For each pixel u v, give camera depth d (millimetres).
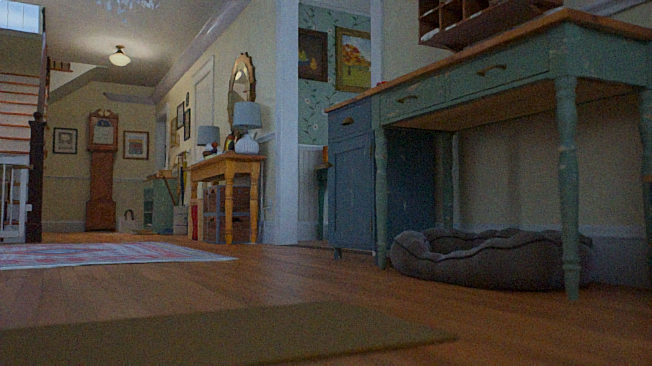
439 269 1772
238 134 5094
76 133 9417
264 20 4893
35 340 913
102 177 9355
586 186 1888
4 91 7352
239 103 4532
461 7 2295
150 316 1125
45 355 812
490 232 2082
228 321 1065
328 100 5545
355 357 827
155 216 7740
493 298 1441
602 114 1843
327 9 5608
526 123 2134
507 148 2218
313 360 811
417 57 2792
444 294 1513
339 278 1918
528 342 932
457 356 835
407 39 2877
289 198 4401
